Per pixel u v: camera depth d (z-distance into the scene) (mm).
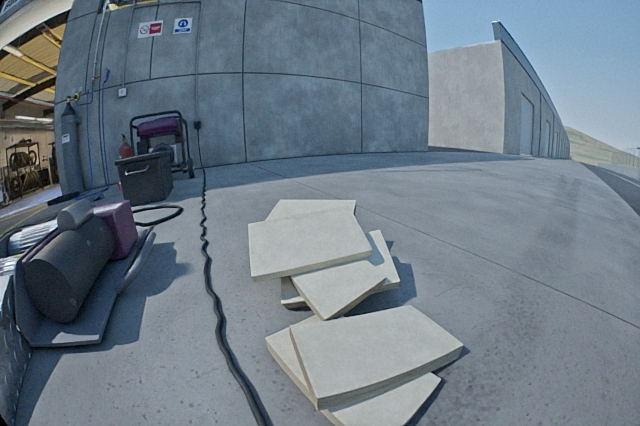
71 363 125
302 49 2527
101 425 78
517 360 186
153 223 640
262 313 309
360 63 3019
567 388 115
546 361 166
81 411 75
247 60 2236
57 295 154
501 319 259
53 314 147
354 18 2737
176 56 1794
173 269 405
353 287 289
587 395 88
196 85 2015
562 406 98
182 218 715
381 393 171
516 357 190
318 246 328
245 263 446
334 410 154
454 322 274
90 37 1069
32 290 121
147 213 777
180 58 1827
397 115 3647
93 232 285
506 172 1818
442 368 206
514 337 221
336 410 154
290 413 165
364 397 162
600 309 196
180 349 223
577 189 1195
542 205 790
